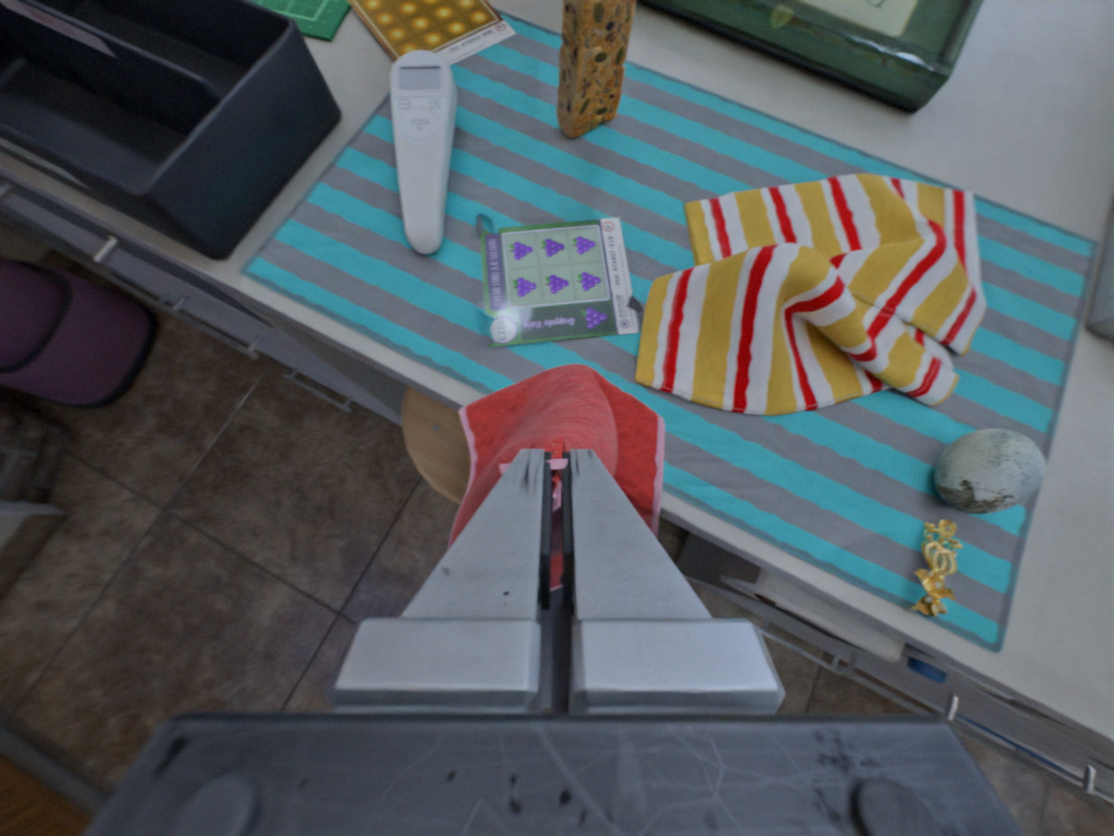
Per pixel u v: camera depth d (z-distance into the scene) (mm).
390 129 320
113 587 1189
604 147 318
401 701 54
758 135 322
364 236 297
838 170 314
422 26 343
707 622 62
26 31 283
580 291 286
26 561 1188
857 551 247
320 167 312
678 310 273
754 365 255
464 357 275
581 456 104
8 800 926
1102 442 265
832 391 267
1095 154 321
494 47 341
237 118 257
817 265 238
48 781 1036
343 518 1241
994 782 1091
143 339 1336
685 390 266
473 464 243
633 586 71
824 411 268
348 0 349
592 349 277
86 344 1196
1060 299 289
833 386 267
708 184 310
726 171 313
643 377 268
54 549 1213
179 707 1117
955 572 245
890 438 264
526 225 298
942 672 298
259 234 297
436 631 60
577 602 69
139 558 1208
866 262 266
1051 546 249
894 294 265
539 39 344
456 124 322
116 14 341
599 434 159
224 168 263
